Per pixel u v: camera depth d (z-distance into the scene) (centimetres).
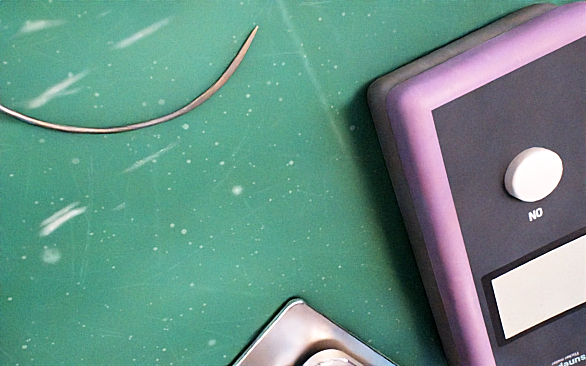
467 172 14.8
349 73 15.8
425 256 17.7
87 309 16.6
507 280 16.7
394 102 14.2
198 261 17.0
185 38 14.2
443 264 16.4
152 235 16.2
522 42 13.9
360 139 16.8
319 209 17.4
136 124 14.5
